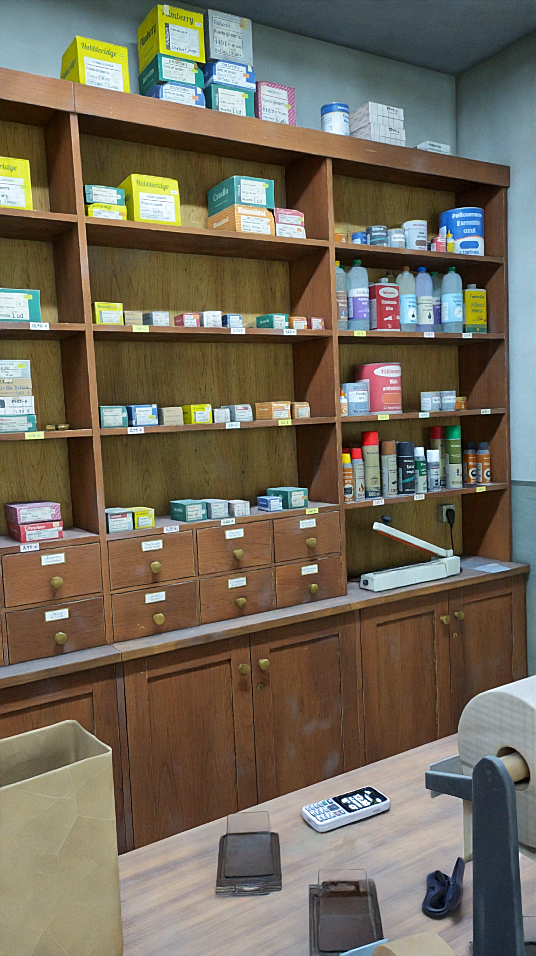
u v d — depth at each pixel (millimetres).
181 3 2511
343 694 2592
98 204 2159
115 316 2188
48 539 2126
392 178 2936
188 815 2308
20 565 2060
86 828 796
